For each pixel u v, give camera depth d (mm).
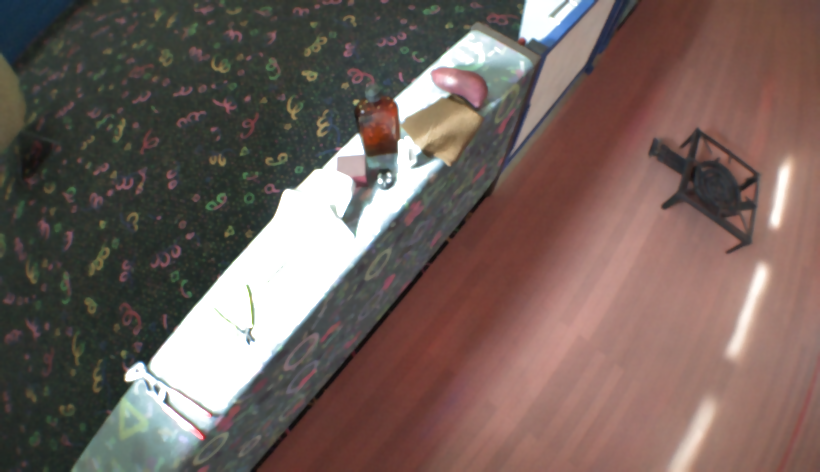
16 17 2236
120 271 1739
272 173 1920
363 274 923
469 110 919
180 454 675
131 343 1612
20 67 2434
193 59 2242
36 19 2464
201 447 703
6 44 2300
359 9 2353
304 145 1975
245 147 1979
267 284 801
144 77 2212
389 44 2226
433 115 934
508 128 1247
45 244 1794
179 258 1764
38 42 2541
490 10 2346
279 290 799
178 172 1935
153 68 2237
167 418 699
